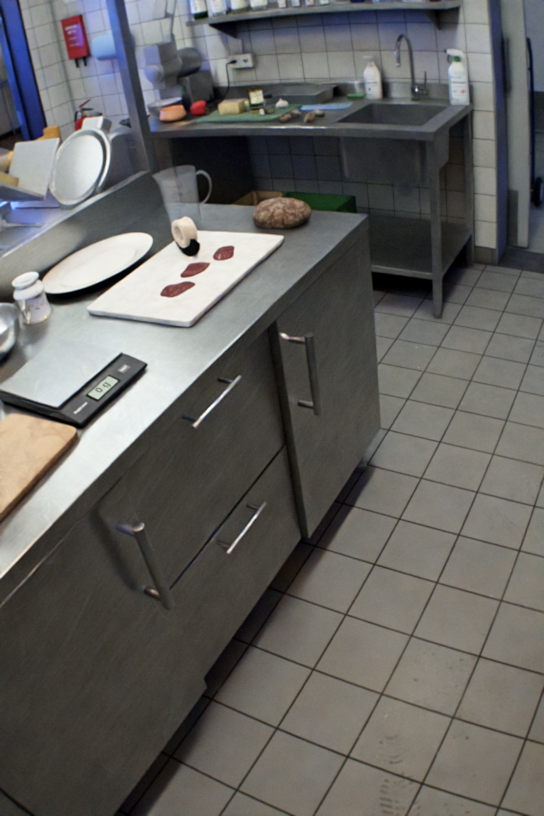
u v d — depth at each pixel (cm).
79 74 393.9
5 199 212.5
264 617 186.9
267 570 174.1
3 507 99.9
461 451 230.2
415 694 159.5
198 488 137.3
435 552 196.5
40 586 98.4
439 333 292.7
